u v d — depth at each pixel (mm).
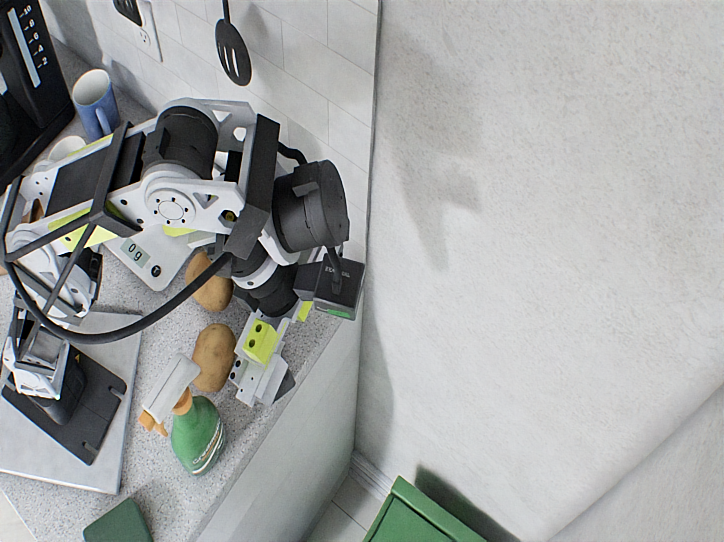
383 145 799
